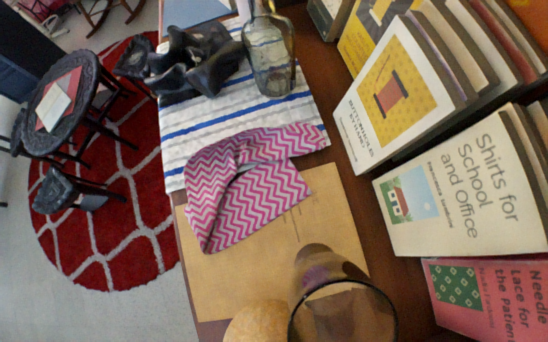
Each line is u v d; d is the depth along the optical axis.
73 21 2.006
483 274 0.175
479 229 0.158
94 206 1.161
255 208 0.320
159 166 1.301
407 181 0.242
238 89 0.380
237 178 0.344
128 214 1.255
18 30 1.228
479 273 0.180
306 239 0.304
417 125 0.187
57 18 1.827
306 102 0.356
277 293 0.291
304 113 0.352
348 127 0.309
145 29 1.682
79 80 0.987
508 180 0.129
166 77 0.363
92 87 0.940
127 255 1.191
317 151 0.338
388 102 0.219
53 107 0.951
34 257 1.295
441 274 0.236
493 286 0.162
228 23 0.427
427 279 0.263
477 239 0.160
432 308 0.257
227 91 0.382
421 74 0.168
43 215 1.360
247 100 0.372
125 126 1.423
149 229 1.214
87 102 0.917
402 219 0.259
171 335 1.053
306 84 0.365
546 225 0.106
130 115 1.442
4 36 1.107
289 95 0.363
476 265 0.184
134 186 1.295
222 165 0.344
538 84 0.152
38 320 1.162
